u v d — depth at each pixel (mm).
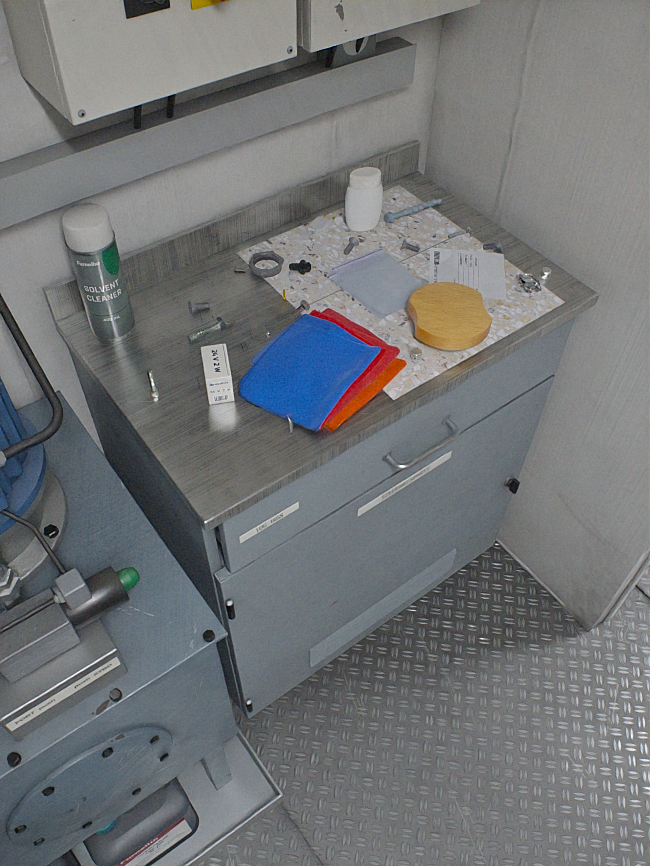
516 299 1167
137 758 1022
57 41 725
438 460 1234
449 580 1799
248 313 1139
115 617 954
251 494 924
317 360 1039
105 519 1050
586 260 1215
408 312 1114
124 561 1007
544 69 1105
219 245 1226
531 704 1605
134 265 1146
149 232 1143
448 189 1411
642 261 1124
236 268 1198
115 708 914
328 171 1291
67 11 712
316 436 985
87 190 977
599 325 1258
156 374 1054
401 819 1453
